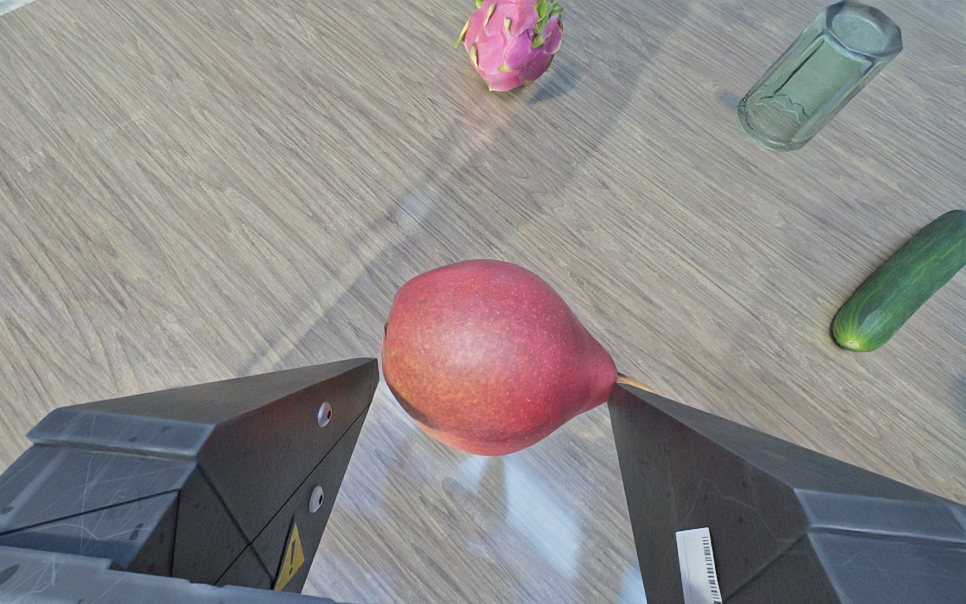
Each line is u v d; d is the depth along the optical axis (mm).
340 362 134
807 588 56
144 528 54
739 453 75
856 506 58
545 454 289
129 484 58
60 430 61
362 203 348
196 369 291
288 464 89
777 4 486
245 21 410
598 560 269
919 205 396
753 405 314
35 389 278
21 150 340
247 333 302
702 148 399
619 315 331
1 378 279
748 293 347
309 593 251
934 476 306
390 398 294
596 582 265
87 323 296
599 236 355
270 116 372
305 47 404
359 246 334
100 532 53
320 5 426
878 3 502
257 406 75
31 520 54
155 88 373
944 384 333
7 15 388
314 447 102
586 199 368
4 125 347
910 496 61
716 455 80
